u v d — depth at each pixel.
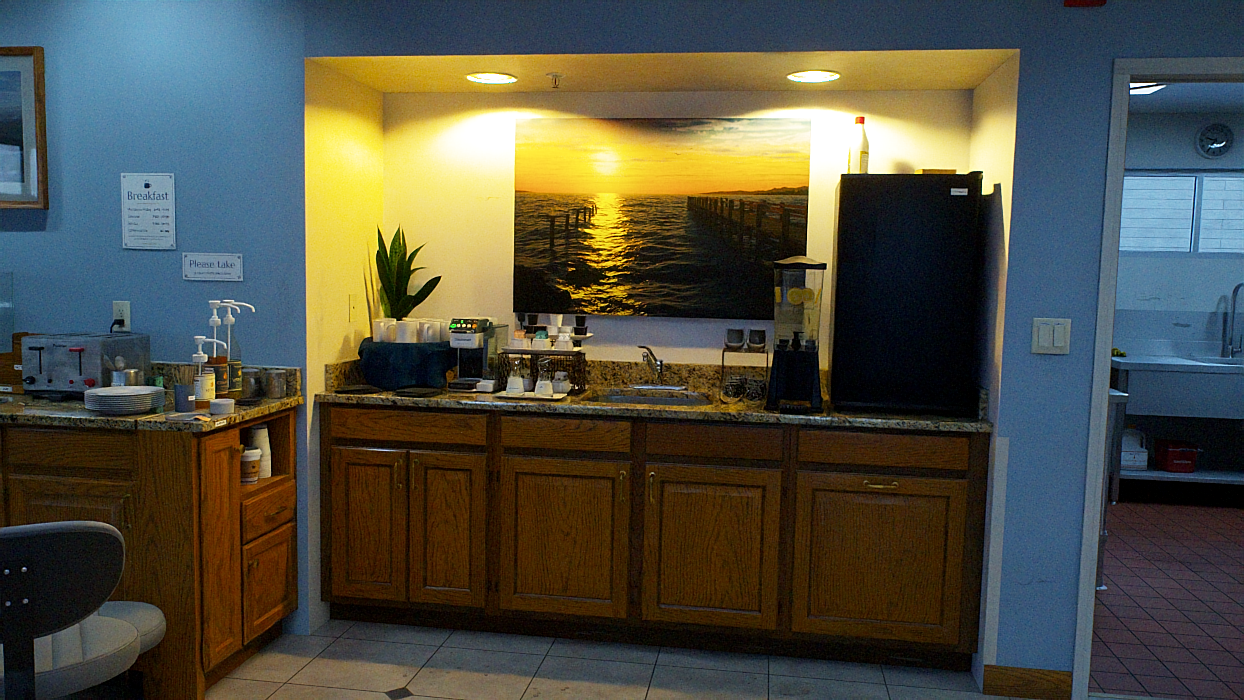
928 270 3.307
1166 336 6.402
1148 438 6.479
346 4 3.367
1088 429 3.109
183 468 2.909
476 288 4.110
